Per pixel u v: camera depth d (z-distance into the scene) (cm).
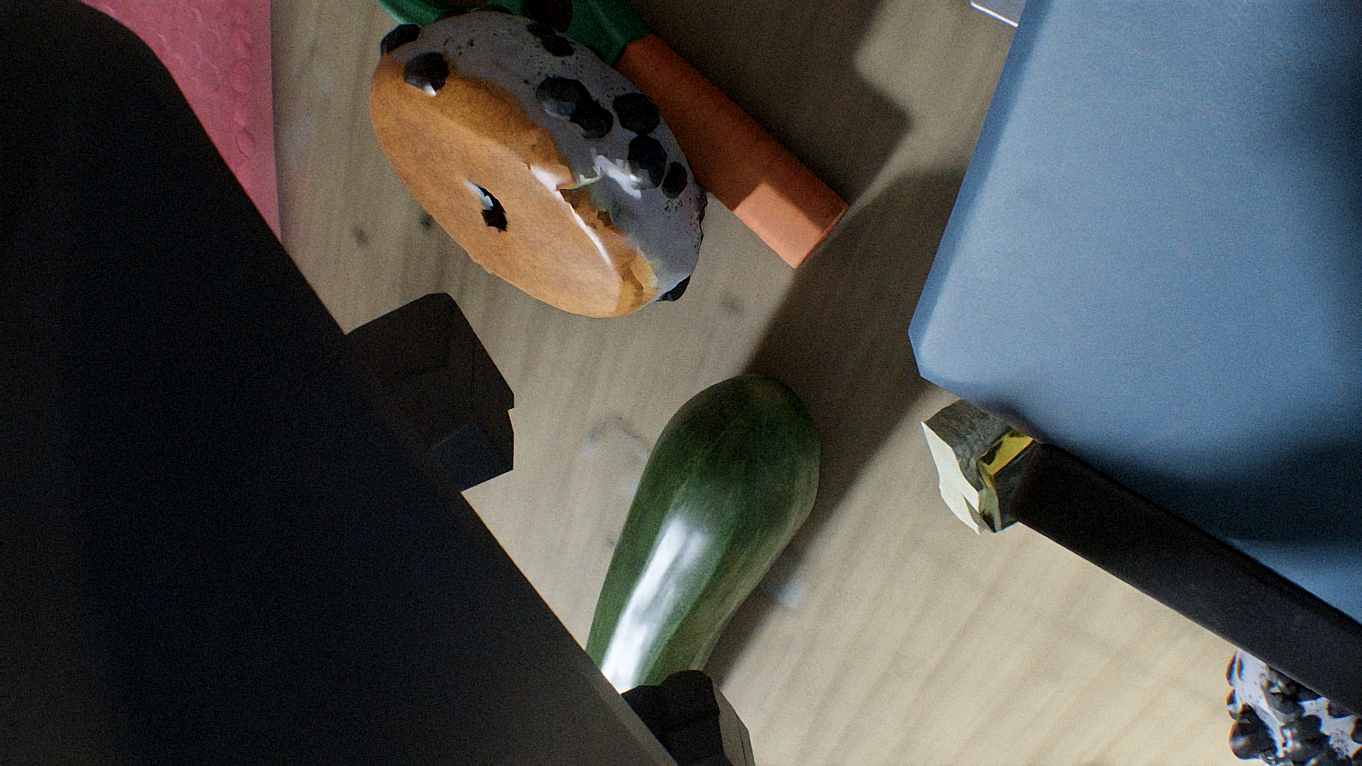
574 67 22.4
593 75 22.6
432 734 6.2
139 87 5.6
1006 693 29.8
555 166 22.3
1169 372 11.6
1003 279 12.1
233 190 6.5
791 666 33.2
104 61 5.2
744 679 34.4
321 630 5.6
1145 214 10.2
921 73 23.4
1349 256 9.0
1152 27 8.7
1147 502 13.4
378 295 34.5
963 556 28.4
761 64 25.1
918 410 27.2
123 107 5.3
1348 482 11.0
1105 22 8.9
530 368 32.7
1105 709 28.4
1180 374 11.5
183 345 5.3
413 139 24.7
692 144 25.2
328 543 6.0
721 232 27.6
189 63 34.0
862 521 29.5
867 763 33.6
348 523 6.3
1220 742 27.0
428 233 32.3
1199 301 10.6
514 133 22.2
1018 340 12.6
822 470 29.4
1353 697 12.9
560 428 33.2
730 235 27.5
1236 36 8.2
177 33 33.7
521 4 26.1
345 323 35.8
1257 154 8.9
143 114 5.6
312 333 6.8
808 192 24.7
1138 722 28.1
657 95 25.1
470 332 12.7
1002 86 10.6
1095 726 28.8
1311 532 11.9
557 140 22.1
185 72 32.4
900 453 28.0
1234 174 9.2
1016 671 29.3
